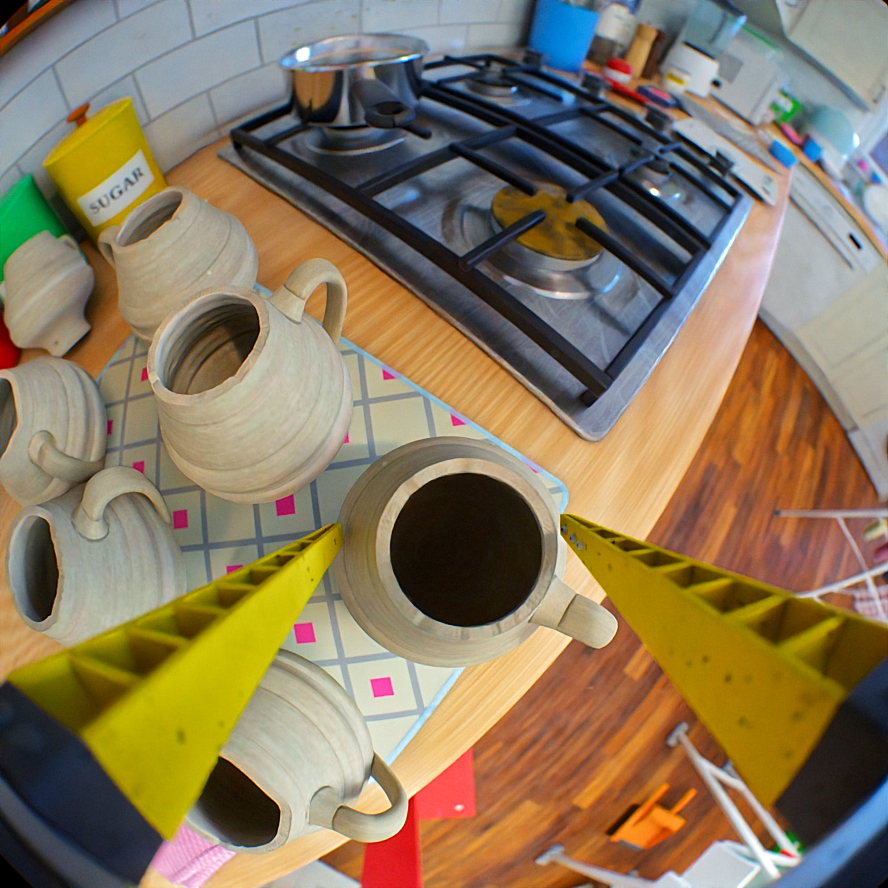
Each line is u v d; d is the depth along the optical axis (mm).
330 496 202
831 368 1327
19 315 134
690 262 259
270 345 118
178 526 185
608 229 291
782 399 1426
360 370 227
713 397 258
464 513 184
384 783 111
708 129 454
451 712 176
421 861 715
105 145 147
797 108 693
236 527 190
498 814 810
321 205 268
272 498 153
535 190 250
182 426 113
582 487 224
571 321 254
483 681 184
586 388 238
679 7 492
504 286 257
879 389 1104
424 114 336
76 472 120
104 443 159
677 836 757
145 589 116
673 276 287
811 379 1520
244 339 180
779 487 1271
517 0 353
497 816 807
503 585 169
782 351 1535
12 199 99
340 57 257
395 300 250
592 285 264
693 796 831
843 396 1339
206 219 149
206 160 296
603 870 639
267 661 60
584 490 223
